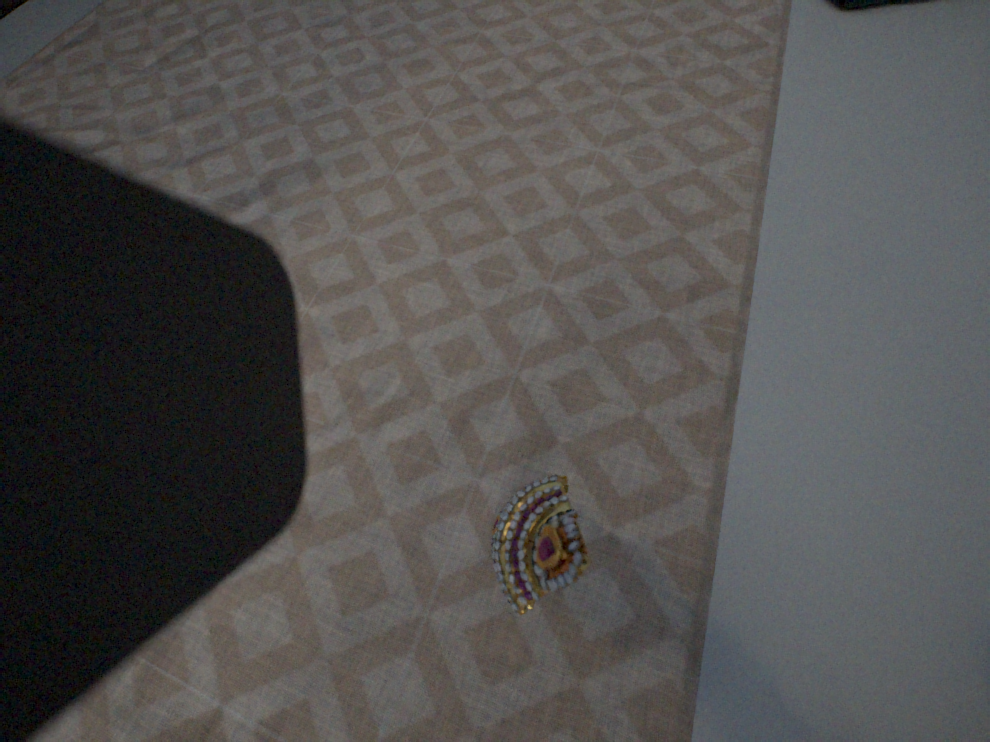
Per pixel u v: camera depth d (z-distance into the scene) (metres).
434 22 0.288
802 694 0.122
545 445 0.158
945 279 0.176
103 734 0.130
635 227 0.199
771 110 0.226
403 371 0.176
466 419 0.165
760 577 0.135
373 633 0.136
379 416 0.168
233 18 0.311
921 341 0.165
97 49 0.306
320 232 0.213
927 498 0.141
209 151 0.247
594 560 0.140
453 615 0.136
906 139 0.211
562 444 0.158
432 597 0.139
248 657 0.136
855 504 0.142
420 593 0.140
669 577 0.136
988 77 0.225
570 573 0.063
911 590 0.131
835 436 0.152
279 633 0.138
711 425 0.156
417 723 0.125
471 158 0.227
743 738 0.119
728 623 0.131
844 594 0.132
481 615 0.136
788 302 0.177
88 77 0.291
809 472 0.148
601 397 0.164
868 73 0.234
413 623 0.136
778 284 0.181
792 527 0.141
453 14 0.290
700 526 0.142
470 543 0.145
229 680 0.134
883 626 0.127
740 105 0.229
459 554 0.144
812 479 0.147
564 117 0.236
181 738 0.128
